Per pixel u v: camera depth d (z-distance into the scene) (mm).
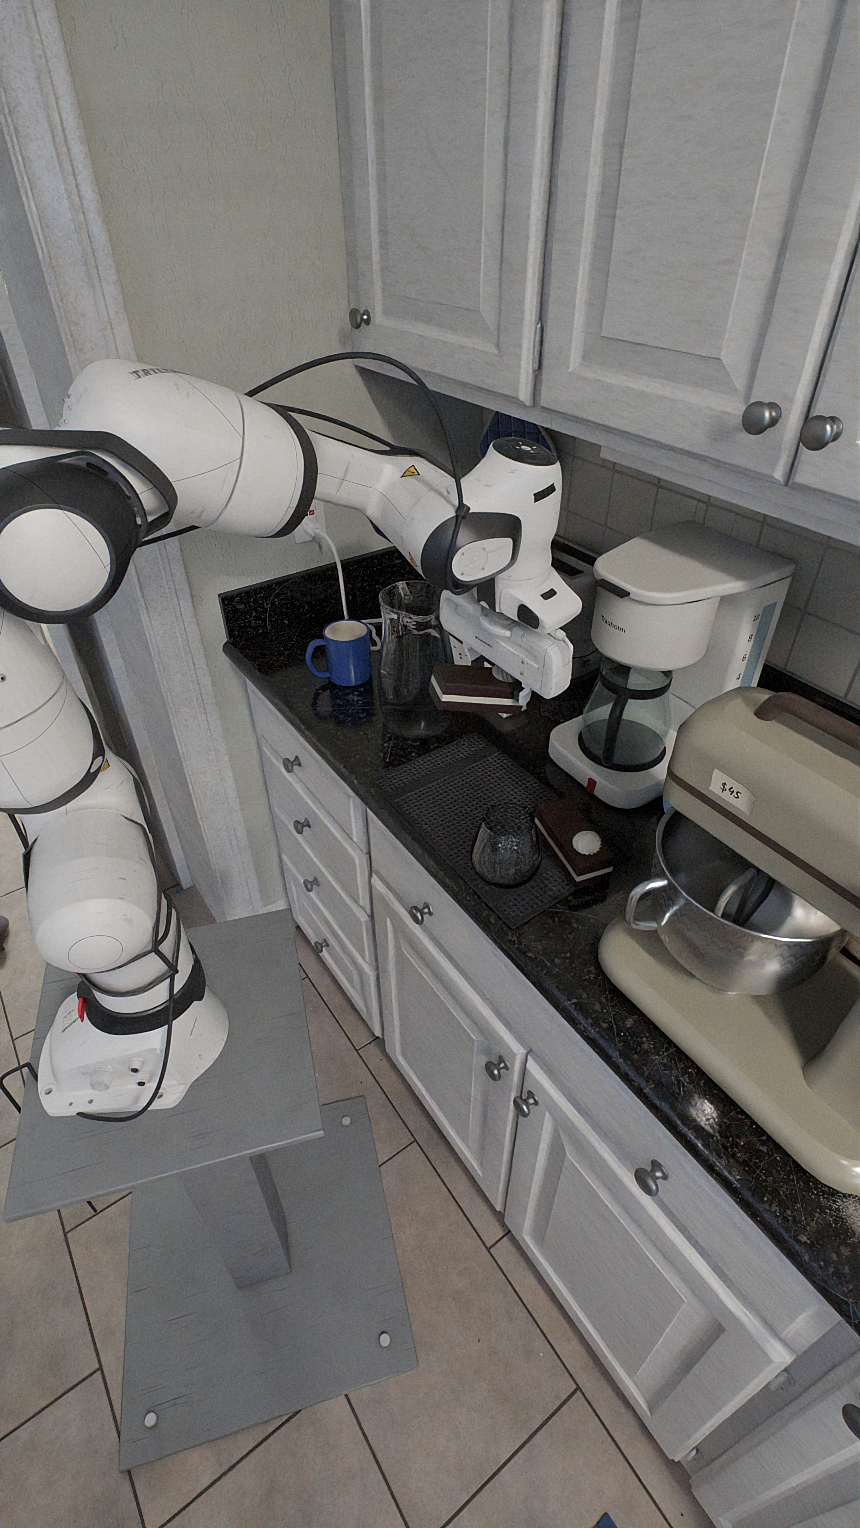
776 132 616
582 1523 1129
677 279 732
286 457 580
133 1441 1193
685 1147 710
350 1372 1261
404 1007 1374
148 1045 821
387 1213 1454
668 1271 876
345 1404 1238
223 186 1061
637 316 784
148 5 919
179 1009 824
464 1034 1153
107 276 1020
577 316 850
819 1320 670
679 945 730
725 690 1023
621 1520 1131
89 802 692
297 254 1164
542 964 850
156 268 1065
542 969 846
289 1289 1355
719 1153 687
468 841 1002
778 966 672
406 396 1400
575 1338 1308
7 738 561
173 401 524
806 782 593
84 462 483
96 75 924
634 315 787
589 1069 847
